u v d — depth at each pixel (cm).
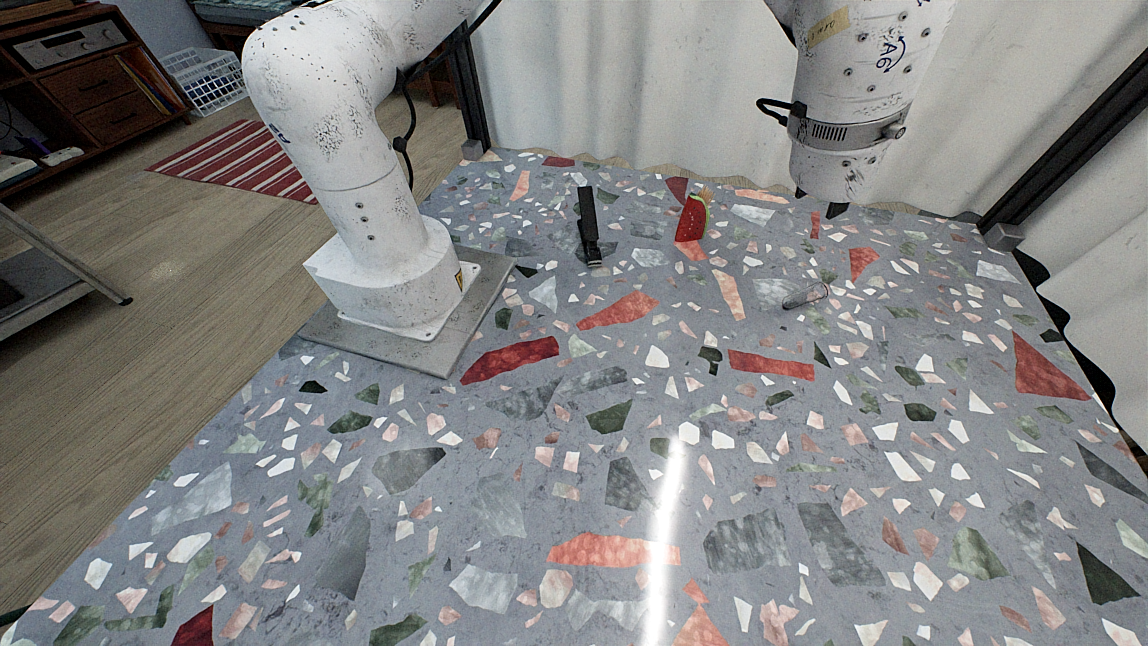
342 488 34.8
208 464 36.1
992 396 40.9
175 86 222.2
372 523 33.0
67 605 29.4
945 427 38.7
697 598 29.8
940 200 59.8
